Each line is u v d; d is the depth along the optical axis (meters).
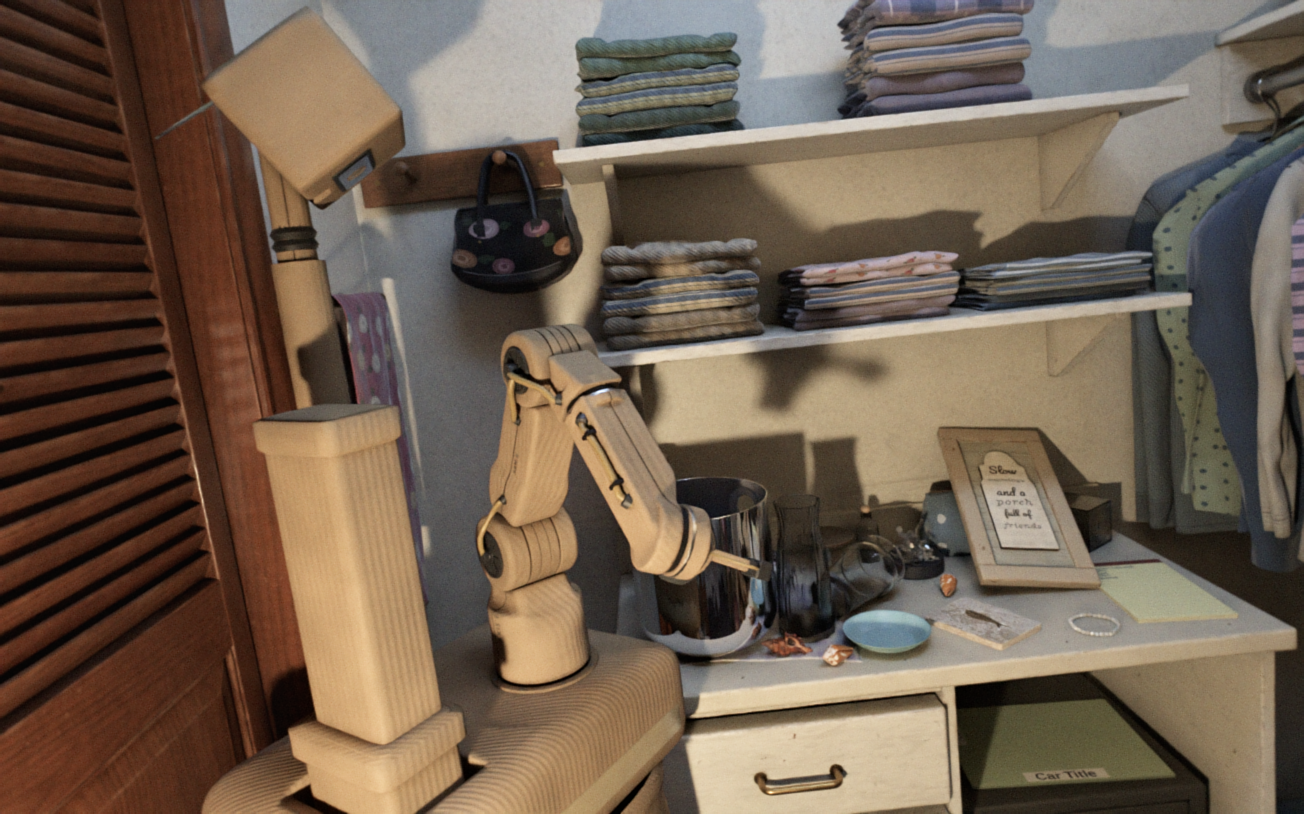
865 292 1.173
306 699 1.012
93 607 0.742
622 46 1.103
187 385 0.917
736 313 1.172
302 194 0.744
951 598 1.214
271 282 0.986
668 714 0.907
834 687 1.022
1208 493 1.302
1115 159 1.375
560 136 1.354
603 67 1.115
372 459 0.648
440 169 1.341
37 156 0.734
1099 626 1.080
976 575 1.287
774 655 1.098
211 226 0.920
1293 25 1.255
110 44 0.847
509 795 0.698
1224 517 1.400
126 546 0.787
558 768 0.751
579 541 1.465
